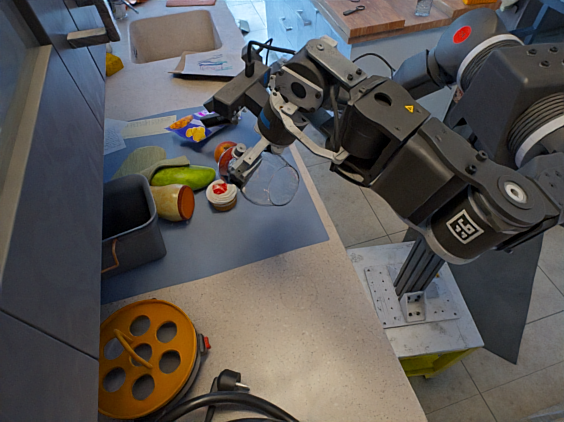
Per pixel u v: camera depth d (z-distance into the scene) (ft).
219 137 2.921
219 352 1.864
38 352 0.456
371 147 1.070
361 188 6.393
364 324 1.932
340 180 6.529
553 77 1.395
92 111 0.939
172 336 1.793
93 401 0.557
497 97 1.555
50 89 0.711
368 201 6.204
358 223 5.920
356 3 4.861
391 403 1.694
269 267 2.166
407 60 2.183
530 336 4.704
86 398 0.540
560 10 5.266
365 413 1.671
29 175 0.549
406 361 4.090
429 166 0.930
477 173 0.916
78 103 0.849
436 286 3.492
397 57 5.073
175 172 2.424
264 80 1.407
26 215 0.512
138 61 4.149
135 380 1.607
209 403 1.565
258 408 1.624
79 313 0.588
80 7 1.089
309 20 5.976
